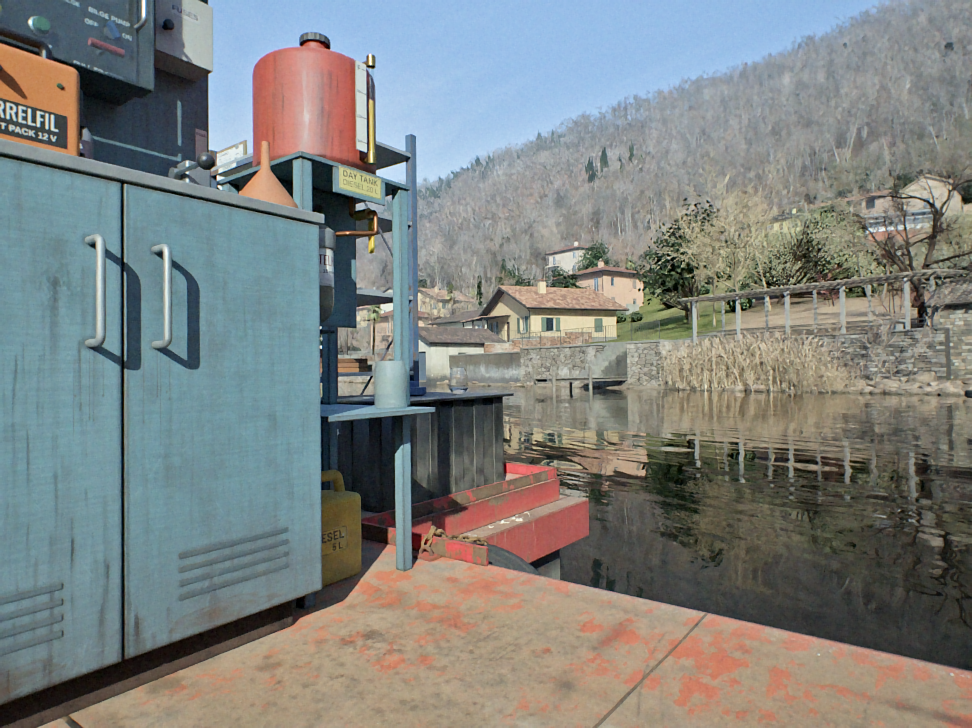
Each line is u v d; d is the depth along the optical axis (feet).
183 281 3.330
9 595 2.684
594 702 3.069
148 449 3.164
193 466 3.349
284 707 3.064
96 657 2.951
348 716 2.976
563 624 4.009
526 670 3.405
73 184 2.922
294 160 4.428
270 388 3.738
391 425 7.113
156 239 3.222
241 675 3.395
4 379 2.691
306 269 3.969
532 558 8.140
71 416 2.892
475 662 3.507
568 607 4.294
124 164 4.400
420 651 3.655
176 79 4.713
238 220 3.597
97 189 3.004
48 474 2.813
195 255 3.387
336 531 4.868
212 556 3.422
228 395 3.521
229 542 3.500
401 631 3.939
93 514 2.956
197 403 3.375
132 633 3.082
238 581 3.537
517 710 3.007
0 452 2.674
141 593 3.120
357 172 4.777
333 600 4.489
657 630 3.897
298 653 3.651
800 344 86.973
